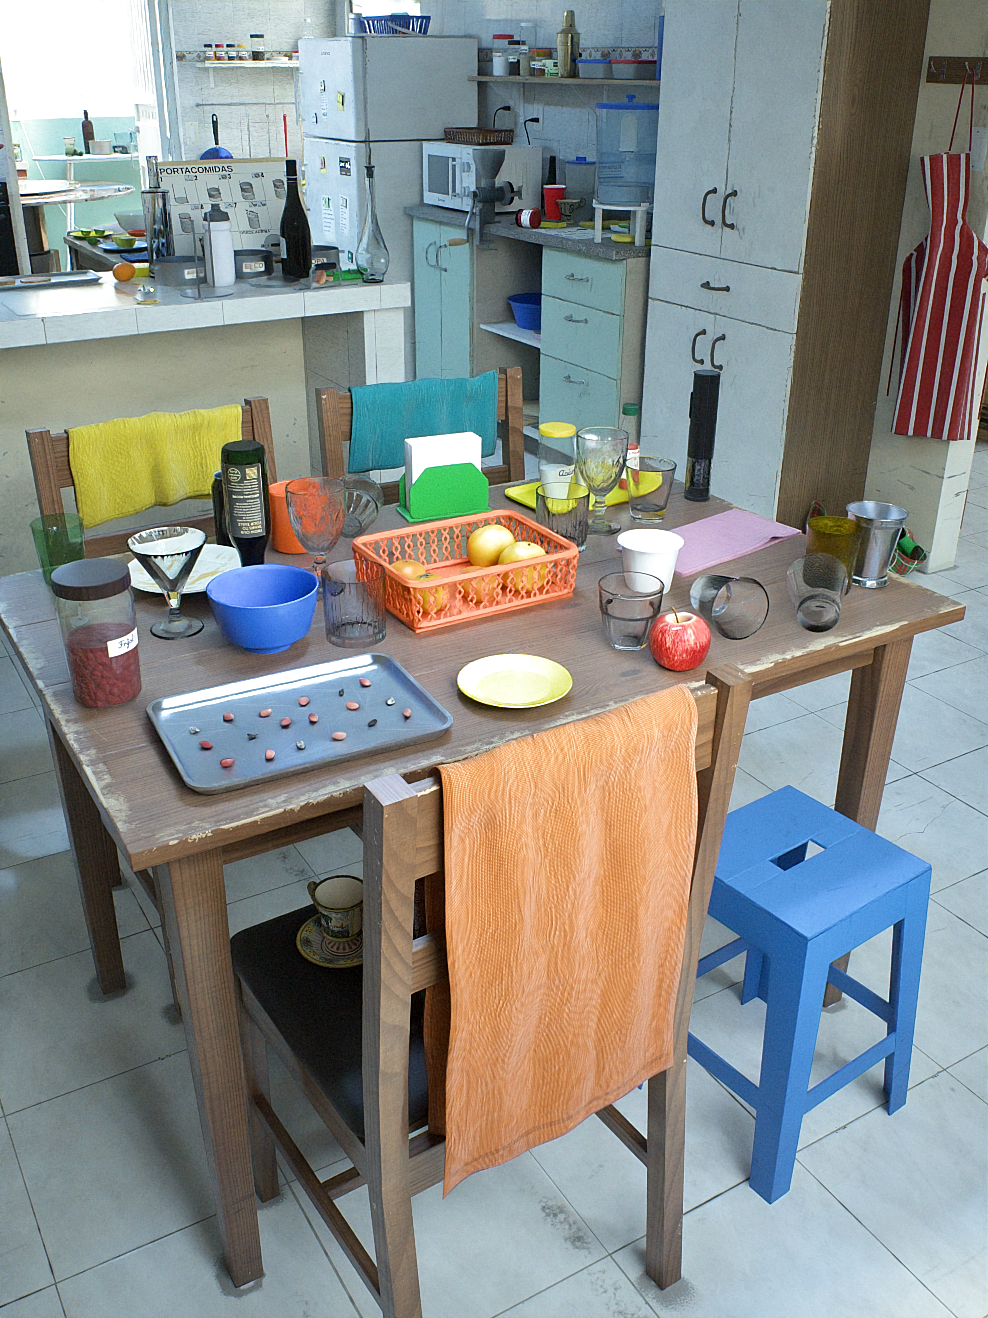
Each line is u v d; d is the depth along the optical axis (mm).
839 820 1768
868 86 3336
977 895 2337
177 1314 1537
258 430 2152
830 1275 1594
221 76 6276
